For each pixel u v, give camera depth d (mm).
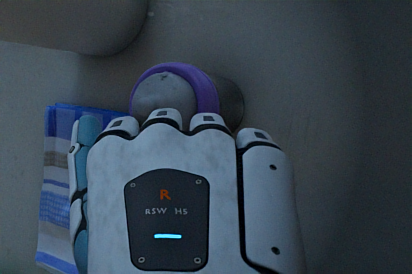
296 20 377
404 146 326
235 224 128
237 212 132
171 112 207
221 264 118
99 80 530
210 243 124
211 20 430
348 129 351
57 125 554
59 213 553
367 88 342
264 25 395
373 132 339
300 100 375
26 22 371
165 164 154
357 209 347
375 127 338
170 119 176
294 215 134
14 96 642
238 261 119
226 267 117
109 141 172
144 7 474
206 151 154
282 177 142
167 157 156
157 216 136
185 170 150
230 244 123
